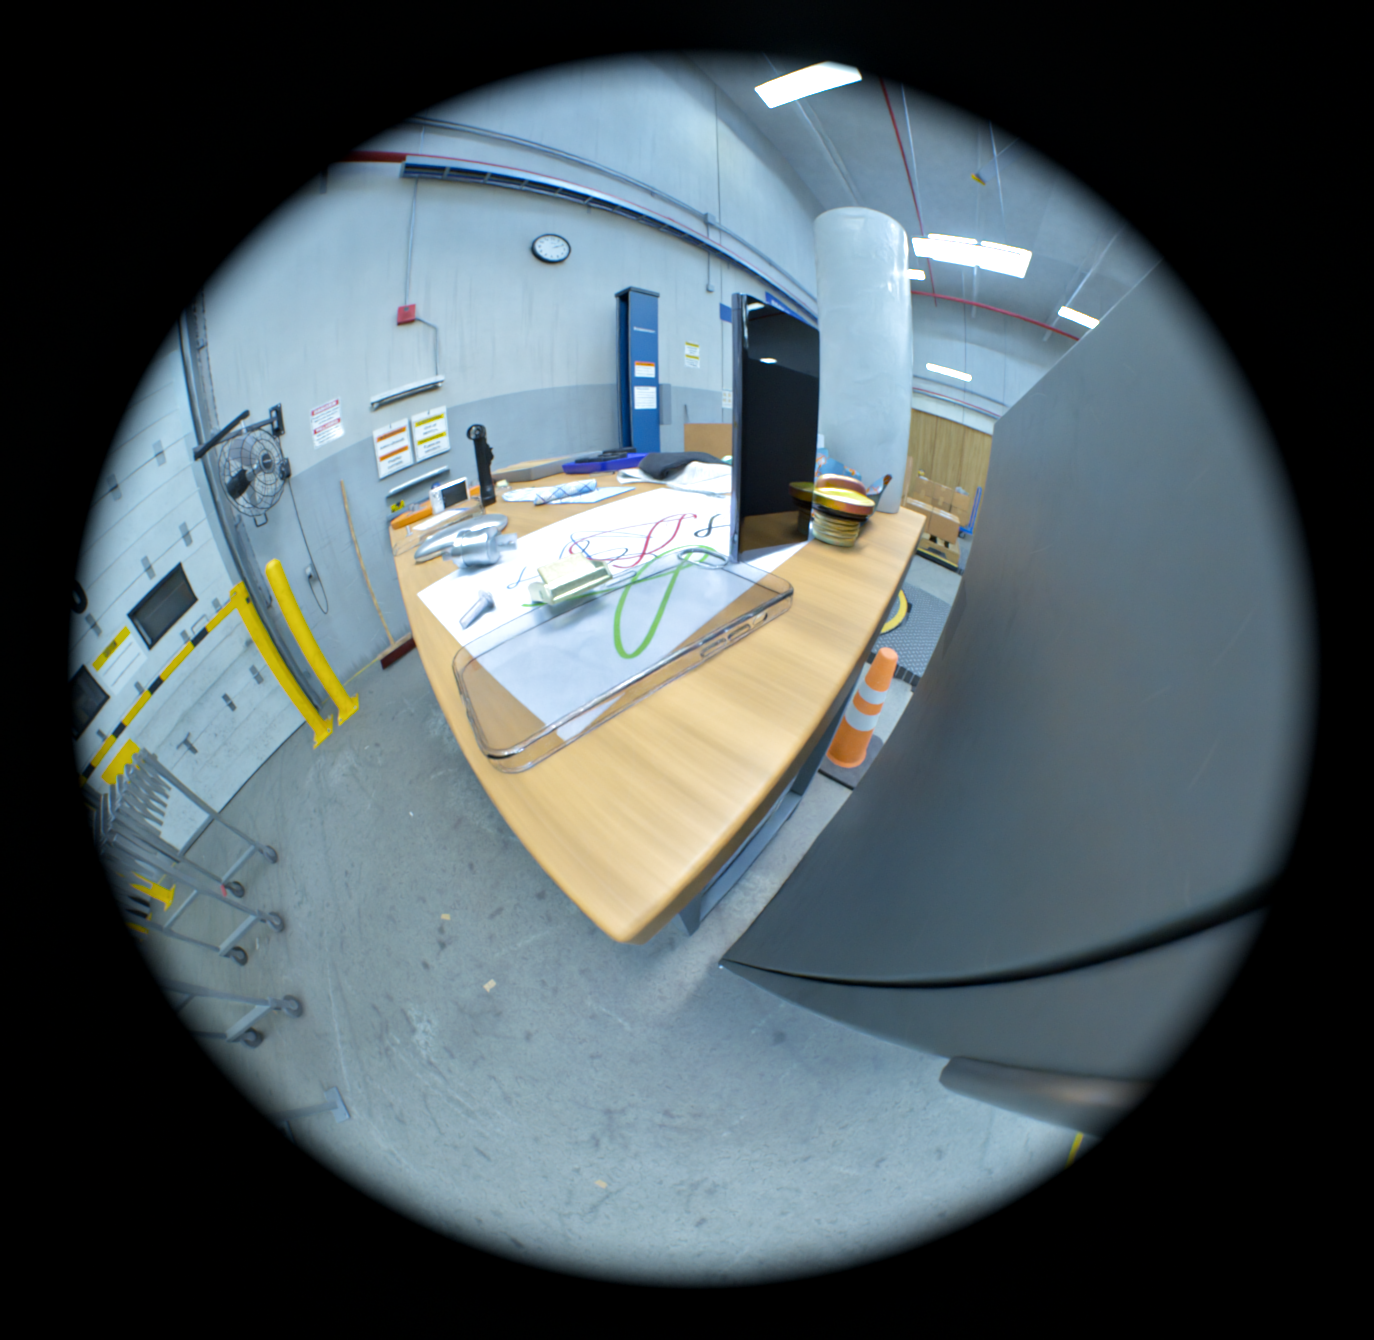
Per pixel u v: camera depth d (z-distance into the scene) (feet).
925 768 0.587
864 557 0.677
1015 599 0.356
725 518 0.846
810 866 1.587
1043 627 0.233
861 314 0.542
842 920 0.448
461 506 1.656
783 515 0.614
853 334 0.626
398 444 3.515
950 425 11.015
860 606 0.504
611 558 0.642
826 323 0.666
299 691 2.822
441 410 3.845
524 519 0.998
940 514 8.942
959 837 0.258
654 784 0.279
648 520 0.840
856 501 0.620
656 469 1.263
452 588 0.603
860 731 3.181
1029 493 0.305
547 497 1.122
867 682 2.938
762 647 0.420
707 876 0.263
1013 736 0.242
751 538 0.587
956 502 11.860
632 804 0.263
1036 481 0.266
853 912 0.430
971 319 9.047
